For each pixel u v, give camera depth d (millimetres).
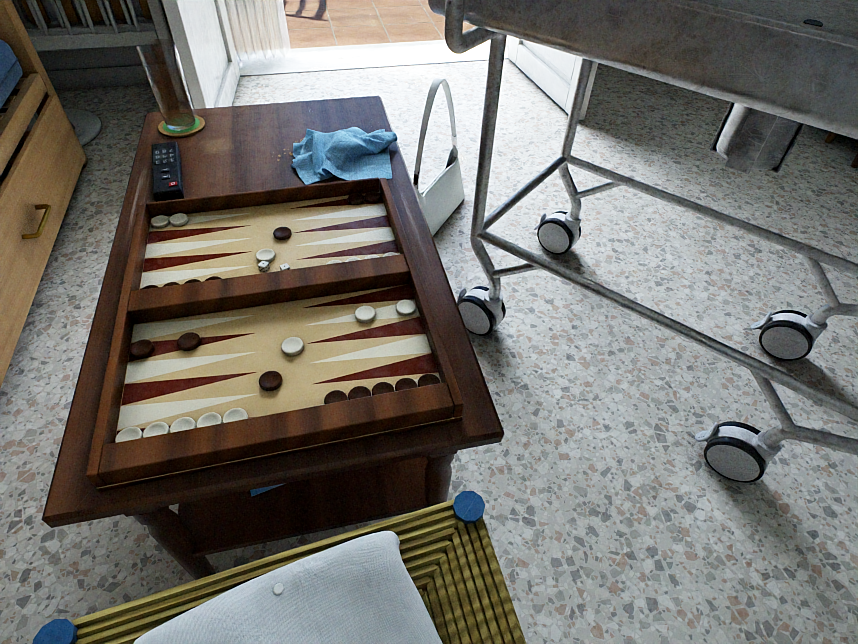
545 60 2157
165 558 936
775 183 1795
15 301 1204
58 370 1200
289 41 2501
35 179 1369
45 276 1402
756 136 840
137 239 804
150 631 438
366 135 1047
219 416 625
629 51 660
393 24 2685
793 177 1823
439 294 792
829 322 1365
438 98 2149
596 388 1207
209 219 885
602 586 924
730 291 1433
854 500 1043
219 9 1966
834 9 855
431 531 525
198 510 831
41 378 1184
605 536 982
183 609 472
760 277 1474
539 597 910
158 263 810
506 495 1030
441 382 675
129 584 906
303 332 725
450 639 464
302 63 2327
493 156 1863
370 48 2458
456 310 771
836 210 1699
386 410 613
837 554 972
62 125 1568
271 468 599
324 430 594
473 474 1058
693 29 606
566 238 1453
